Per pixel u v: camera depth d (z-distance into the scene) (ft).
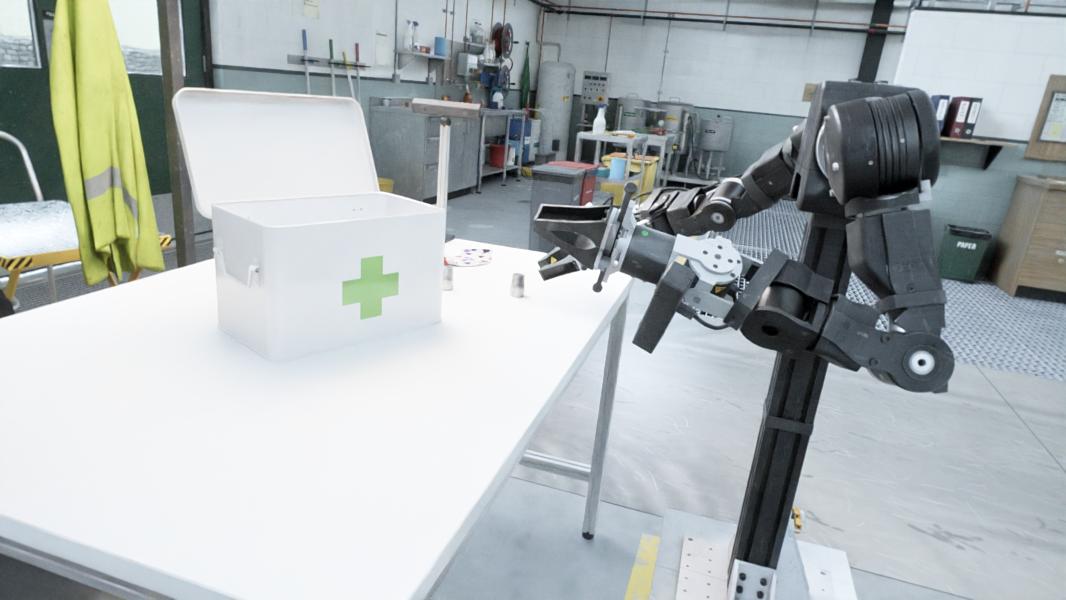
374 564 1.894
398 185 20.754
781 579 3.249
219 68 14.544
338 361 3.186
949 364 2.078
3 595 4.931
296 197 3.608
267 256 2.954
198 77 14.367
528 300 4.367
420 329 3.688
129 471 2.206
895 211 2.155
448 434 2.625
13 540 2.065
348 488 2.227
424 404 2.847
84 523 1.946
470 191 24.503
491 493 2.380
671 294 2.088
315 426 2.591
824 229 2.775
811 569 3.614
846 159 2.134
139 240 5.787
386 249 3.384
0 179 10.925
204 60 14.392
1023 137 17.620
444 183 5.585
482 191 25.306
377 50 20.152
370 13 19.468
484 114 23.824
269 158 3.654
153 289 3.911
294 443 2.461
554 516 6.453
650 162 22.042
